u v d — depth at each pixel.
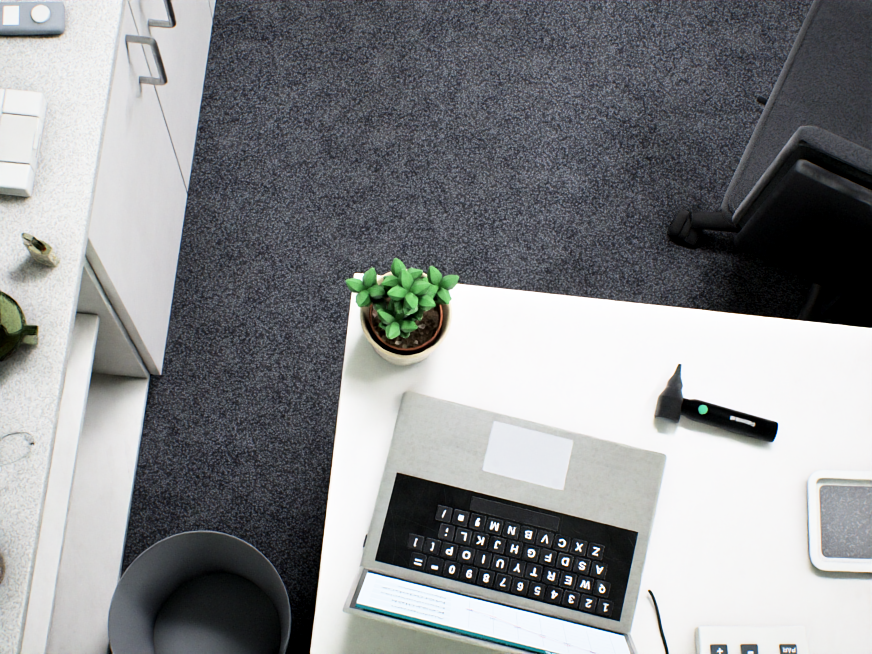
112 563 2.516
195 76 2.641
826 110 2.368
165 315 2.591
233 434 2.685
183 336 2.724
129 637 2.420
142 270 2.324
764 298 2.784
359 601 1.704
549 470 1.926
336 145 2.823
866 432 1.971
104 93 1.885
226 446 2.679
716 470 1.951
